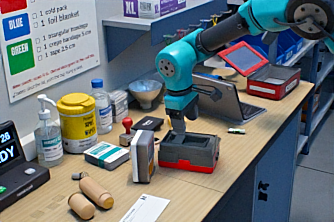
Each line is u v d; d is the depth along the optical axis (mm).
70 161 1300
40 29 1287
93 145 1354
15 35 1213
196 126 1497
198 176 1211
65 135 1323
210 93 1153
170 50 1107
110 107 1453
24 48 1249
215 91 1143
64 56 1395
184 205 1091
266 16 951
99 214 1064
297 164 2921
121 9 1607
